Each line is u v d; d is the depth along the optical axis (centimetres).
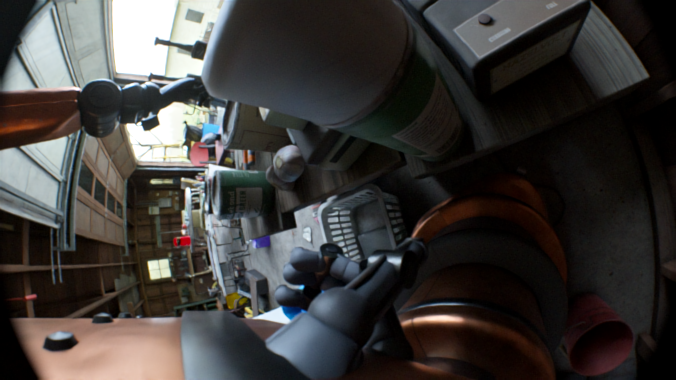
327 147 20.2
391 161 22.0
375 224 106.3
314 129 20.1
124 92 15.7
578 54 6.8
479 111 14.9
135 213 415.9
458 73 15.8
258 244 188.2
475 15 8.5
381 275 5.5
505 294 13.5
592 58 5.9
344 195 88.1
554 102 9.7
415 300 19.2
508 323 9.7
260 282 205.6
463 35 9.4
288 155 25.4
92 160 140.0
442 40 12.0
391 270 5.7
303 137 21.5
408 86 6.3
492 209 30.3
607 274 26.7
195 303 459.7
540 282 14.8
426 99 7.5
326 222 101.3
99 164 164.9
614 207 27.5
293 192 36.1
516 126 12.6
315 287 9.3
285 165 25.6
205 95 32.2
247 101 5.1
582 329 22.4
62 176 74.7
